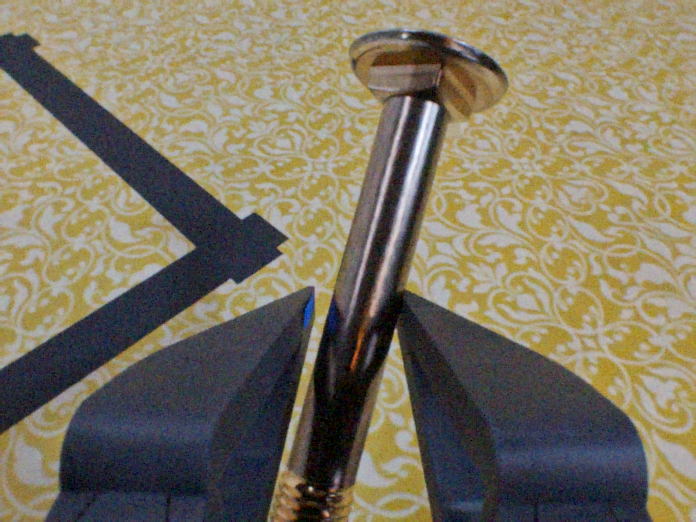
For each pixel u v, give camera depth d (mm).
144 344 225
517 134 326
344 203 284
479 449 76
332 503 126
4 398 209
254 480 104
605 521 68
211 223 273
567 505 69
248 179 296
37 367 218
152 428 71
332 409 126
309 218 276
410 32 121
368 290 128
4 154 309
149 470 69
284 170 302
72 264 254
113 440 70
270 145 317
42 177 296
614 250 263
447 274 252
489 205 284
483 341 101
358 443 129
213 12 433
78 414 72
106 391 77
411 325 123
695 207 284
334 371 128
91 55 385
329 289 246
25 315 235
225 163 305
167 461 69
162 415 72
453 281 249
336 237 268
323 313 237
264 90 356
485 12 437
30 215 276
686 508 184
